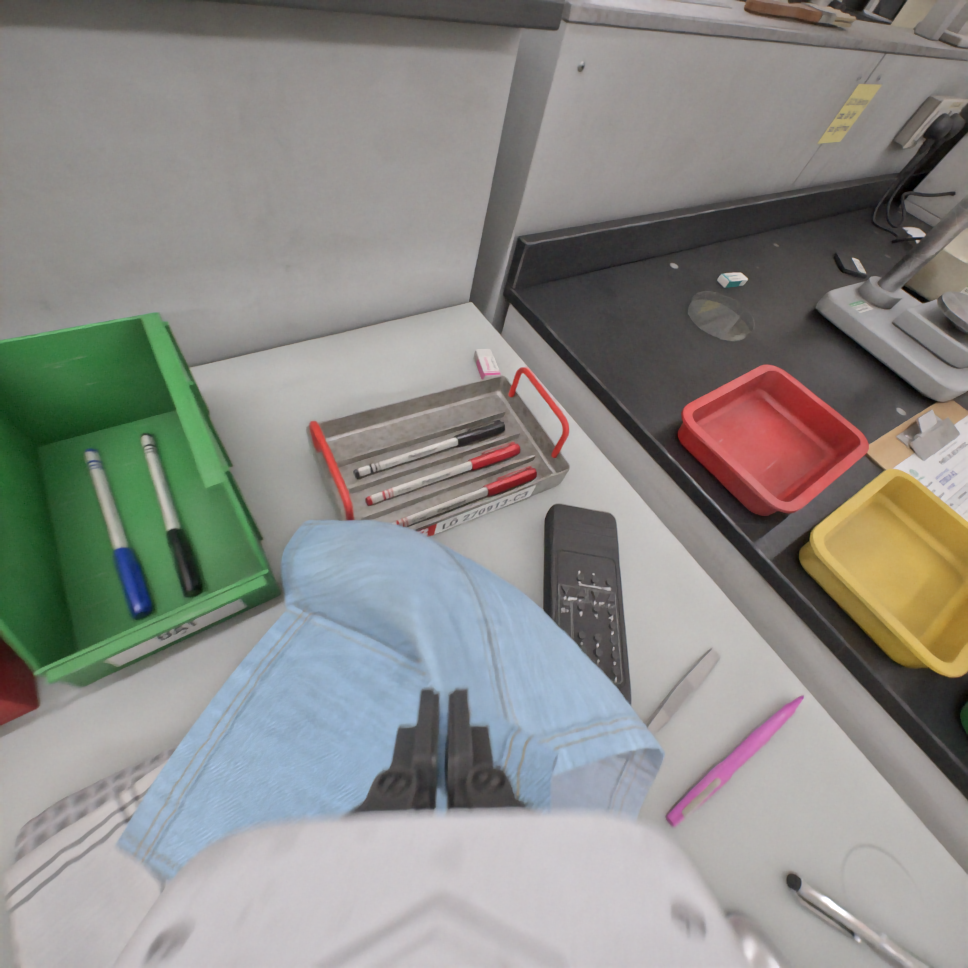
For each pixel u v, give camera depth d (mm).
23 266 304
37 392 317
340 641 288
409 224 435
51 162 273
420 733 138
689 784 305
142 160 295
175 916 73
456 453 408
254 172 334
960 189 920
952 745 334
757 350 580
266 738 251
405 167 391
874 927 273
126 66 260
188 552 316
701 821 294
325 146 345
